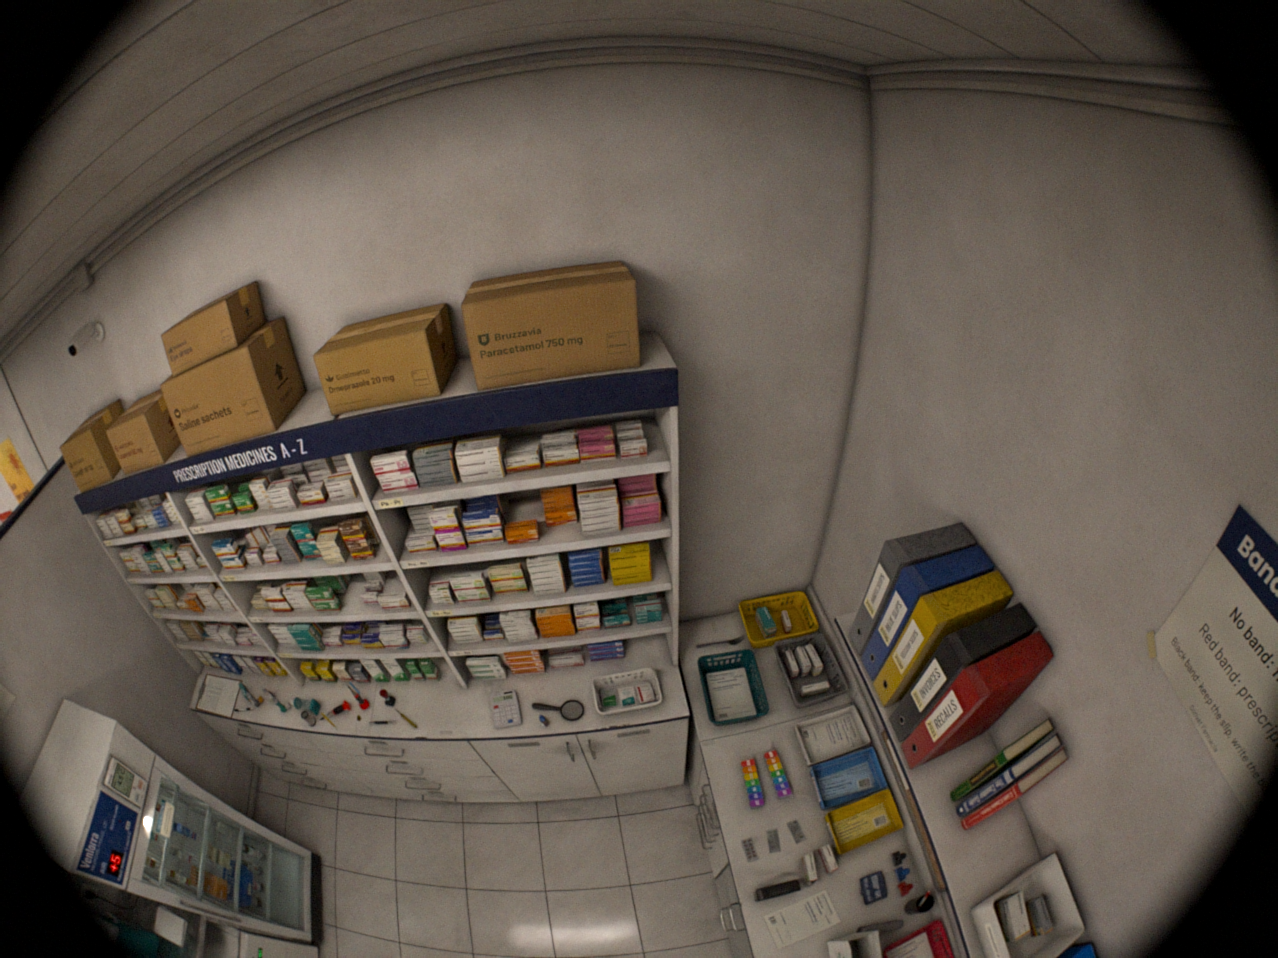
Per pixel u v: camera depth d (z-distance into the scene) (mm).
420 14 426
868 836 1153
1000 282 737
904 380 1180
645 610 1620
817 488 1685
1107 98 262
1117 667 478
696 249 1158
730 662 1782
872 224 1144
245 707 1472
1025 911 391
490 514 1289
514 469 1226
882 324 1231
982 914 442
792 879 1084
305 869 1400
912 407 1164
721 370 1370
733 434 1501
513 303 953
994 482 875
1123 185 330
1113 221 387
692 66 860
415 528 1383
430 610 1428
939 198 837
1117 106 253
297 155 794
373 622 1613
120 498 937
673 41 798
